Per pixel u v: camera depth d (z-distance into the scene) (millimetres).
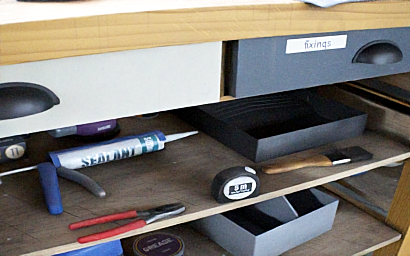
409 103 1063
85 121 528
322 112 1146
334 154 928
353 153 936
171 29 476
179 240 969
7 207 753
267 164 917
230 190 765
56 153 847
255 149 905
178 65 548
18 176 853
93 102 521
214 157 942
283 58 615
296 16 541
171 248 942
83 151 868
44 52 427
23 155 916
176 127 1081
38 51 424
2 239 670
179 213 753
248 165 912
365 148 988
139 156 942
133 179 854
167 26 473
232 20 504
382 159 939
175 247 946
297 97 1199
